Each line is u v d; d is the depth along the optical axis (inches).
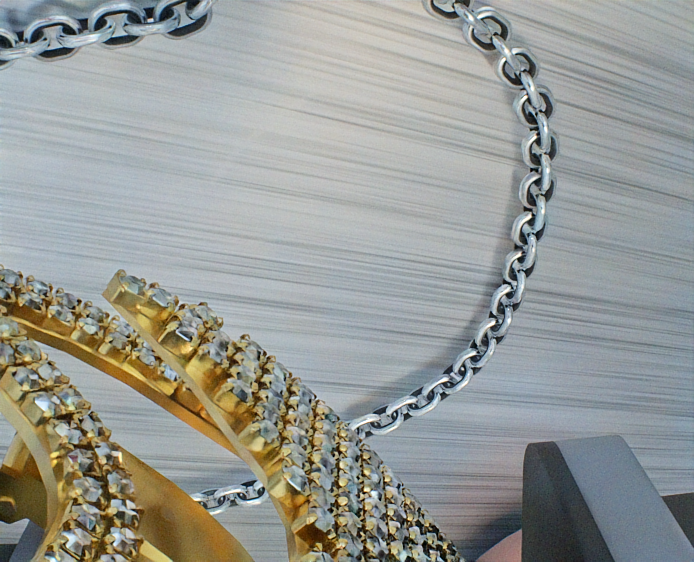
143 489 2.26
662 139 5.66
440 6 4.63
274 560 7.90
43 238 4.97
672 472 8.75
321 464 2.10
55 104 4.44
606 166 5.70
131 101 4.54
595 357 7.06
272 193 5.18
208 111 4.71
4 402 2.05
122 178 4.84
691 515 2.37
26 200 4.77
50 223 4.91
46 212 4.86
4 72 4.24
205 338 2.18
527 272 5.97
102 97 4.48
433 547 2.34
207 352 2.12
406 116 5.05
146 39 4.33
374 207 5.45
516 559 8.15
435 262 5.89
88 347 2.49
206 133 4.79
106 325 2.58
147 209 5.03
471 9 4.52
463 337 6.47
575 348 6.91
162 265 5.33
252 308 5.75
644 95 5.38
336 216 5.42
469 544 8.61
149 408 6.14
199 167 4.93
